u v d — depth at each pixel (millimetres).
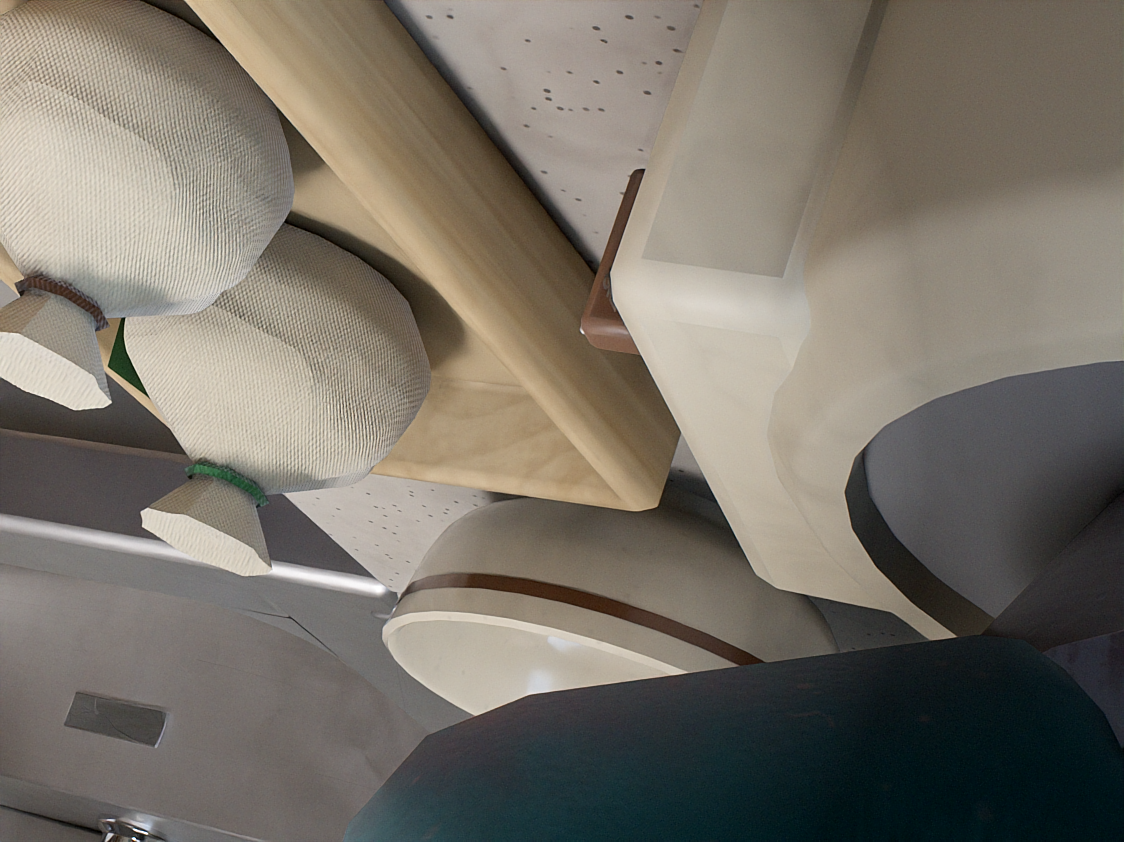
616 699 76
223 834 1371
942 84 318
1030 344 300
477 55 447
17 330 451
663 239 345
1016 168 297
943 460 356
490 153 473
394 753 1329
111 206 451
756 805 70
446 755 76
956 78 315
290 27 417
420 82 451
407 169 451
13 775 1466
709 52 355
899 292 315
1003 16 313
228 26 407
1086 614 309
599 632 572
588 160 469
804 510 378
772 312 335
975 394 332
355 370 523
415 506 700
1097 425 327
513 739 75
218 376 519
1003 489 358
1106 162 286
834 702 73
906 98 325
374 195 447
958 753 70
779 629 582
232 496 530
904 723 71
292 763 1362
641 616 573
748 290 337
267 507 837
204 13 404
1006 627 325
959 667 73
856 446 347
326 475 540
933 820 68
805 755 71
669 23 413
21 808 1568
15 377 476
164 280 466
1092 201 286
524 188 485
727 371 355
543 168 479
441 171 460
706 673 76
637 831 70
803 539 405
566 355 506
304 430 525
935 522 378
